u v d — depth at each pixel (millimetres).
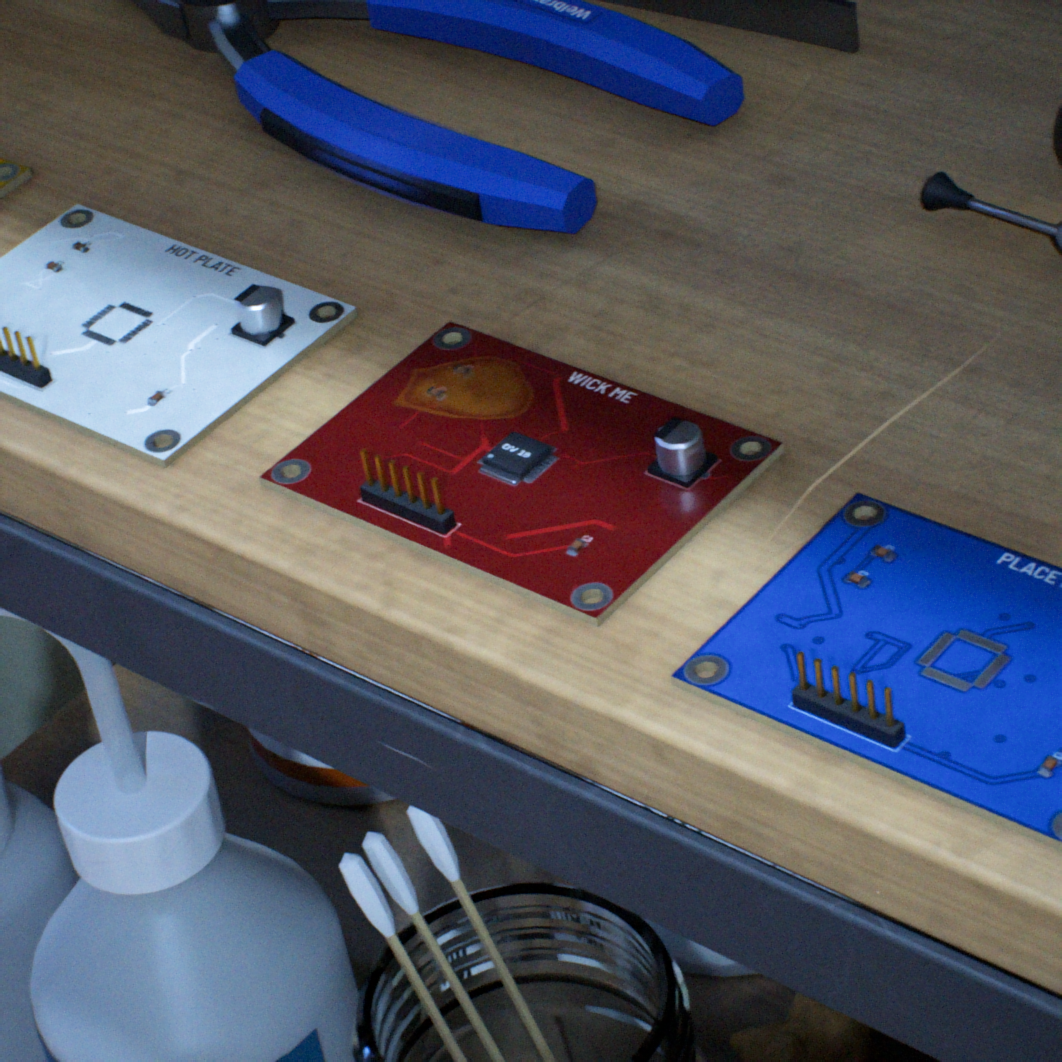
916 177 473
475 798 420
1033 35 500
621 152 490
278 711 441
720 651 393
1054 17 504
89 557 454
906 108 489
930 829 367
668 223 472
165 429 446
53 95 527
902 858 368
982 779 370
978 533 407
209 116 515
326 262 476
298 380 454
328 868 771
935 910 370
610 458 427
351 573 418
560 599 405
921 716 379
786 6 505
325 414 446
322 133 489
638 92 493
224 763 805
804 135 486
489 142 497
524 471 425
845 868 377
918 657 388
